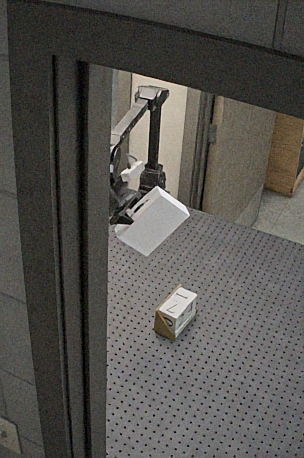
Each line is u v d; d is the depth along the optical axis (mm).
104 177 917
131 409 1742
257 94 601
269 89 592
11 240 916
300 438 1679
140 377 1839
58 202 826
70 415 1100
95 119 812
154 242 1866
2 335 1065
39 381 1061
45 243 861
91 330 1029
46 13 663
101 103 835
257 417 1737
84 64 752
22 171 809
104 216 961
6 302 1006
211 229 2441
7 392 1168
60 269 895
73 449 1168
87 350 1050
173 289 2157
